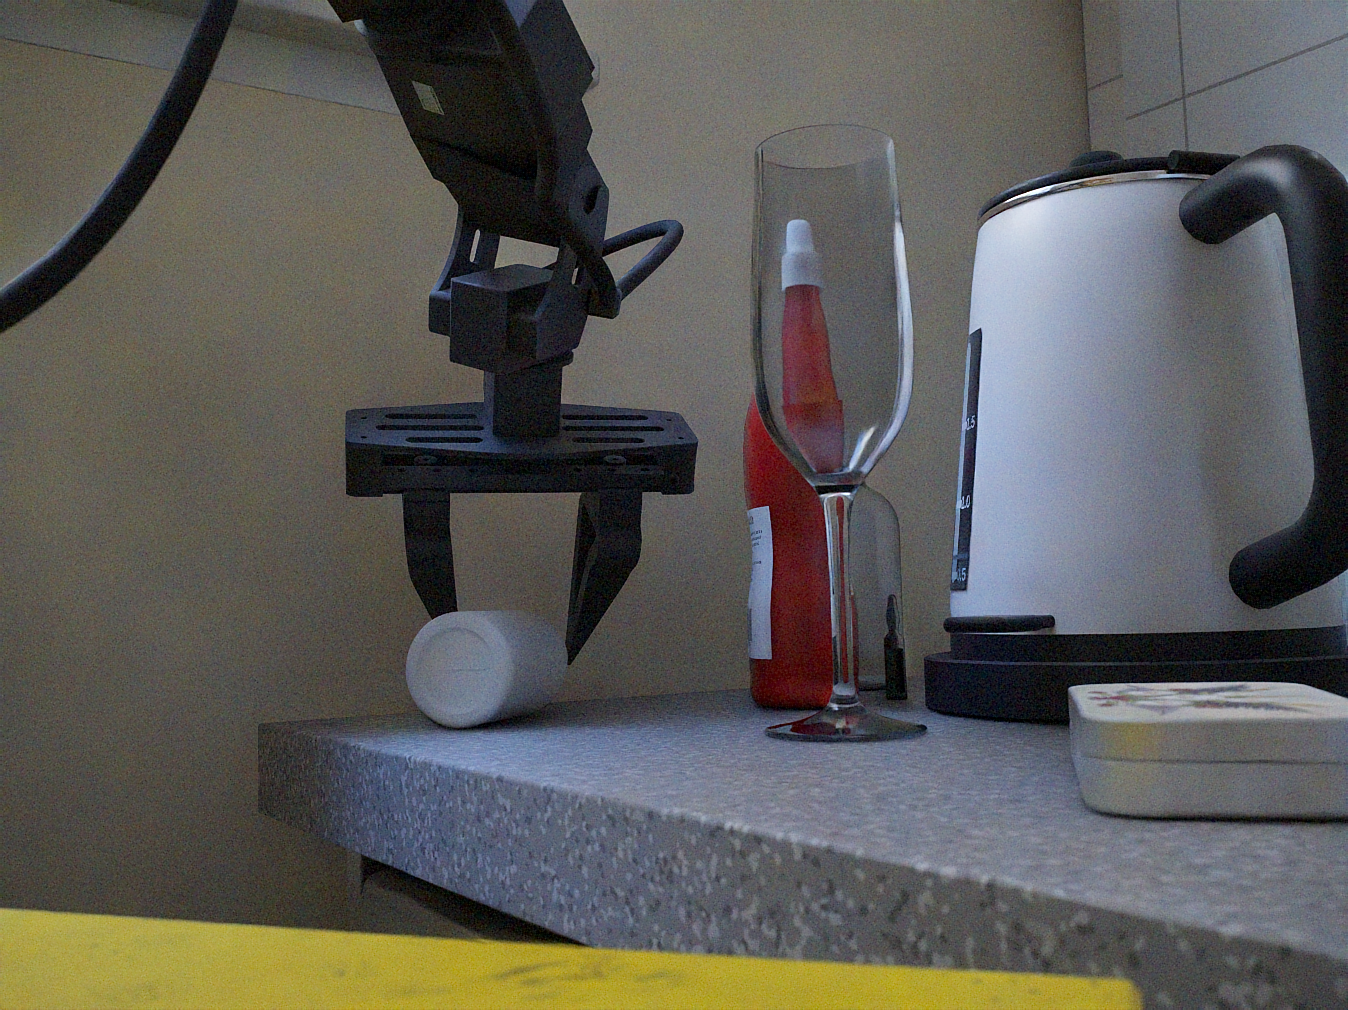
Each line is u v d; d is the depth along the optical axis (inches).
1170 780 10.73
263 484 24.84
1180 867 8.89
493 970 7.37
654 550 29.69
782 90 33.00
